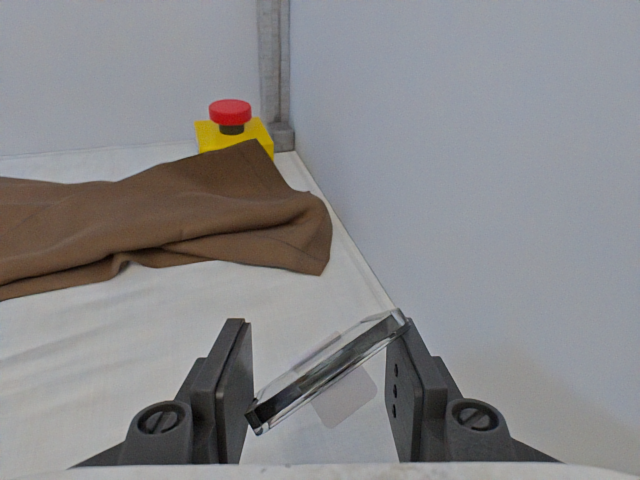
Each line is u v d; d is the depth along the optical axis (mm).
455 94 190
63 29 387
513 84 156
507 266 175
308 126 420
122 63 421
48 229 312
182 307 277
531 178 155
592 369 142
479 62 172
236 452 102
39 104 416
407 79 227
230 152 364
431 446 84
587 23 124
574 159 136
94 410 215
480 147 180
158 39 419
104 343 249
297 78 431
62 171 414
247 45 452
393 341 116
